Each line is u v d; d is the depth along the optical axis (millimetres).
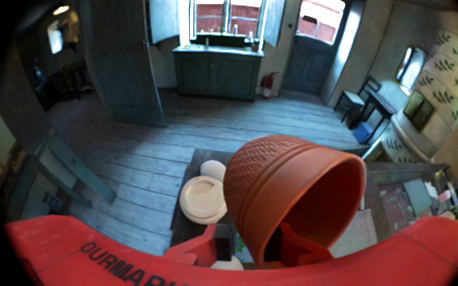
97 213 877
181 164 1427
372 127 1919
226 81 2022
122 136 1562
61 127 1458
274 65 2129
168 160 1435
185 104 2125
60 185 571
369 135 1676
